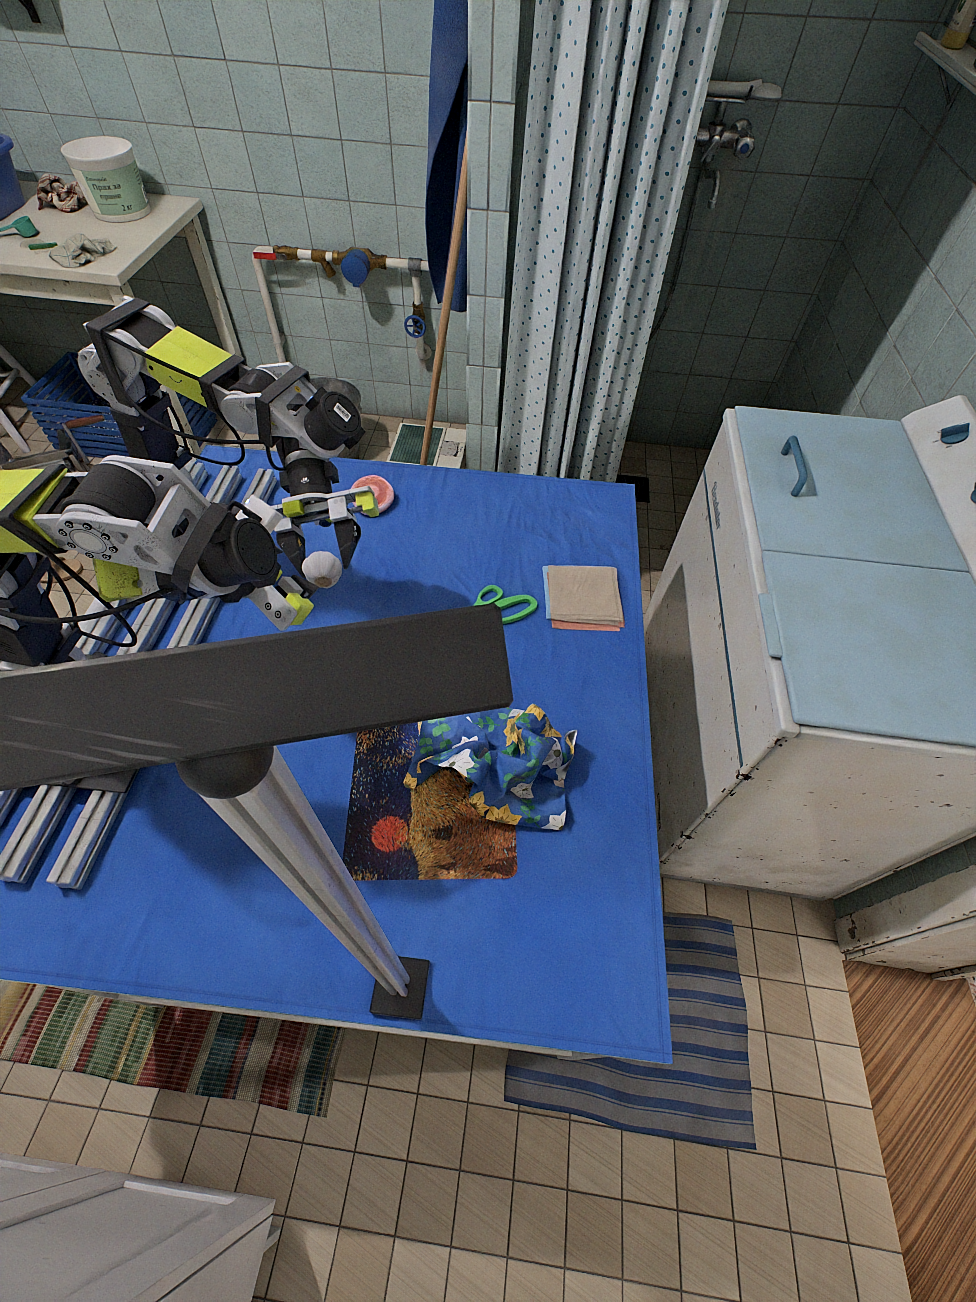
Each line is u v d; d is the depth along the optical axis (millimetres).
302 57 1671
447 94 1330
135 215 1845
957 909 1057
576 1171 1149
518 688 942
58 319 2403
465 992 698
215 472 1225
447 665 154
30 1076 1213
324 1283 1055
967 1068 1258
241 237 2062
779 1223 1116
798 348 2060
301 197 1942
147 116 1828
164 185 1969
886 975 1353
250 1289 960
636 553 1123
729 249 1898
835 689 833
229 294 2226
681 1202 1128
